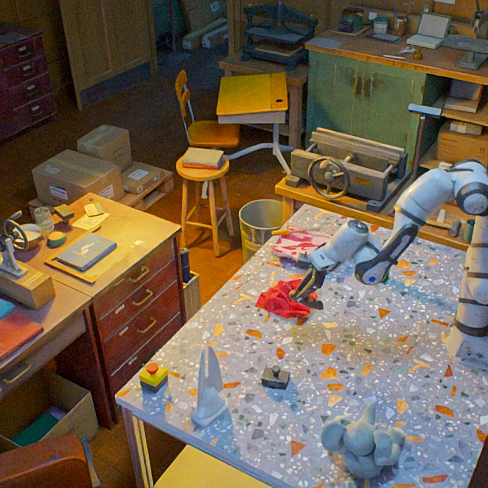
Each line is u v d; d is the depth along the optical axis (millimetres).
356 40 4552
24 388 2875
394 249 2000
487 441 2907
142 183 4375
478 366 2231
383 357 2278
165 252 2918
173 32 6868
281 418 2066
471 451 1960
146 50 6190
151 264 2853
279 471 1909
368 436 1783
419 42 4425
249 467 1941
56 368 2940
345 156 3289
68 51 5483
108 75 5900
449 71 4080
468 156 4553
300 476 1895
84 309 2536
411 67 4200
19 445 2830
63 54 6020
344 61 4460
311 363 2258
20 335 2318
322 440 1847
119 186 4260
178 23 7285
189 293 3334
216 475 2506
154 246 2788
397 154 3151
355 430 1799
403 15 4678
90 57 5671
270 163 4998
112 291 2673
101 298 2625
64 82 6135
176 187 4717
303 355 2289
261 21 5435
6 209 4495
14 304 2488
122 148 4536
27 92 5247
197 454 2584
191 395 2145
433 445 1979
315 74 4634
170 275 3014
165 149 5197
